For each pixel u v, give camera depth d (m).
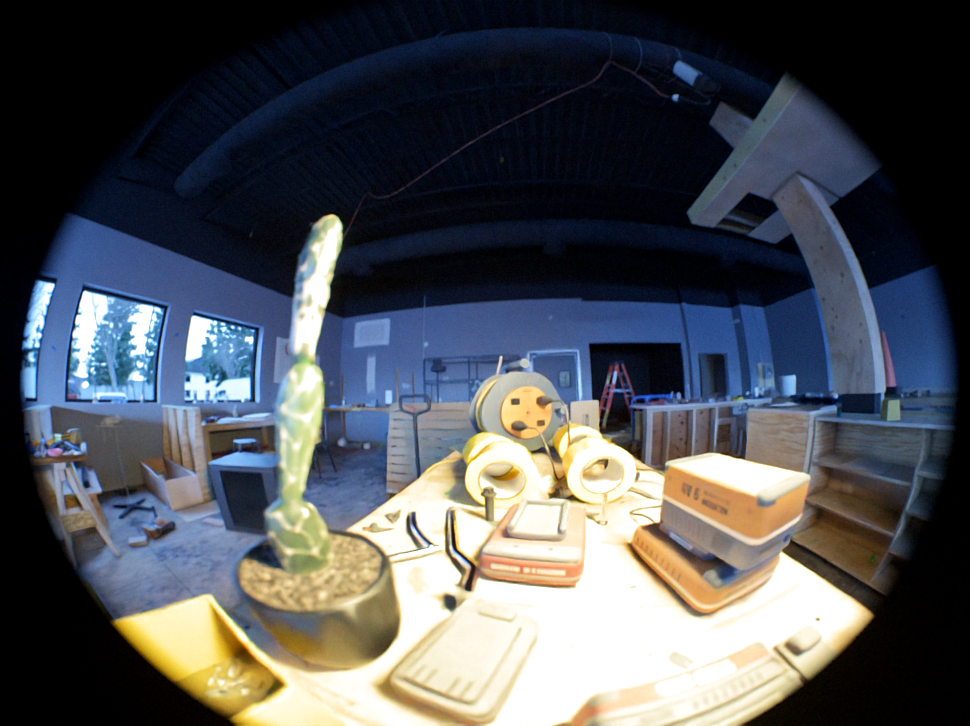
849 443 0.613
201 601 0.058
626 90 1.044
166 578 0.422
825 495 0.661
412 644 0.131
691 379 4.865
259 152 1.457
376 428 5.637
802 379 3.319
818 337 2.755
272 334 3.783
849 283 0.532
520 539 0.277
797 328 3.324
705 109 0.814
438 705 0.055
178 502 1.199
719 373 5.735
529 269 5.335
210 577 0.649
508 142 2.155
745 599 0.112
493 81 1.188
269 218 2.893
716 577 0.129
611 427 6.019
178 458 1.695
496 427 0.781
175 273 1.736
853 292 0.522
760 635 0.058
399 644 0.128
